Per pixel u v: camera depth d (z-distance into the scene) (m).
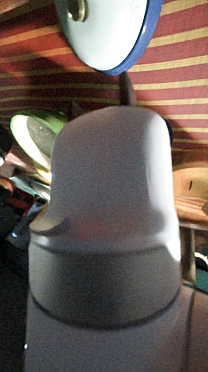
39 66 0.152
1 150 0.296
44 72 0.155
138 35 0.094
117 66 0.113
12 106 0.229
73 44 0.091
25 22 0.123
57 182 0.059
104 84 0.139
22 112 0.144
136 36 0.089
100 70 0.122
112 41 0.083
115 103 0.151
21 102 0.212
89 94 0.155
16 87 0.191
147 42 0.099
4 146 0.303
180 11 0.085
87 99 0.161
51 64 0.145
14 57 0.155
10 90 0.200
